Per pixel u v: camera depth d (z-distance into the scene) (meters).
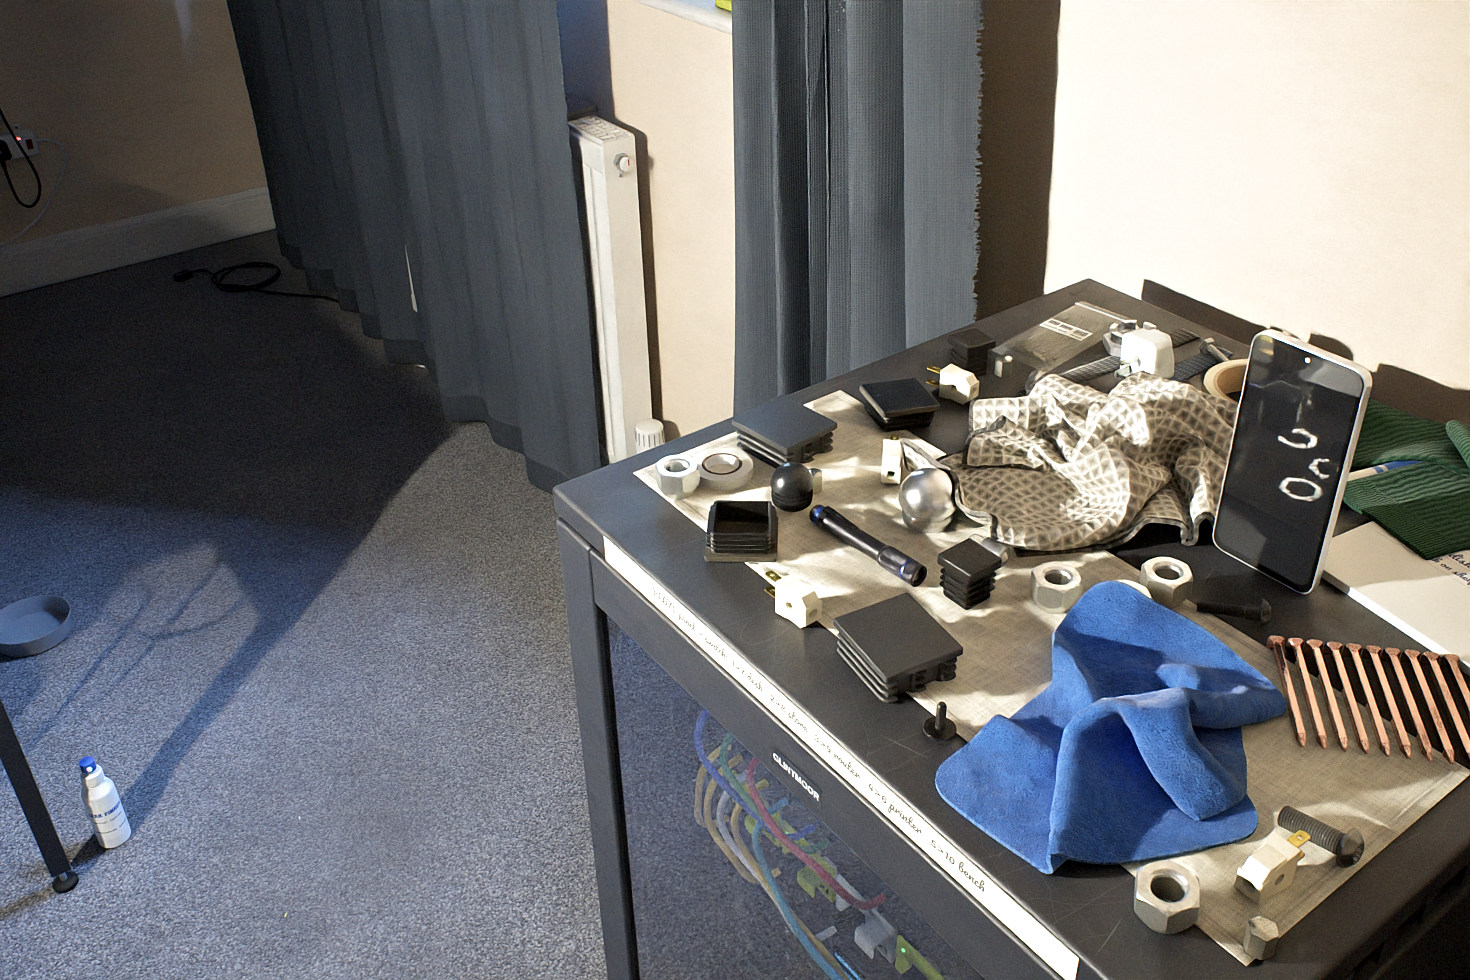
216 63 3.435
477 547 2.404
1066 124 1.342
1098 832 0.688
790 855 1.064
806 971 1.160
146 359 3.044
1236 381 1.088
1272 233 1.191
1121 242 1.335
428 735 1.999
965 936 0.716
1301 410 0.818
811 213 1.504
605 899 1.211
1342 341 1.169
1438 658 0.801
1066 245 1.396
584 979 1.636
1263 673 0.801
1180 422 0.948
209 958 1.670
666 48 1.891
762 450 1.008
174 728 2.020
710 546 0.904
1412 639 0.827
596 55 2.056
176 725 2.026
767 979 1.197
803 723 0.786
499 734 1.999
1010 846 0.690
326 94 2.746
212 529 2.465
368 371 2.978
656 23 1.891
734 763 1.036
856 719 0.775
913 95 1.295
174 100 3.411
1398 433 1.022
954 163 1.321
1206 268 1.261
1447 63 1.017
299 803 1.888
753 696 0.835
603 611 1.007
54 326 3.195
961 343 1.101
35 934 1.705
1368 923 0.649
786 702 0.795
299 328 3.166
